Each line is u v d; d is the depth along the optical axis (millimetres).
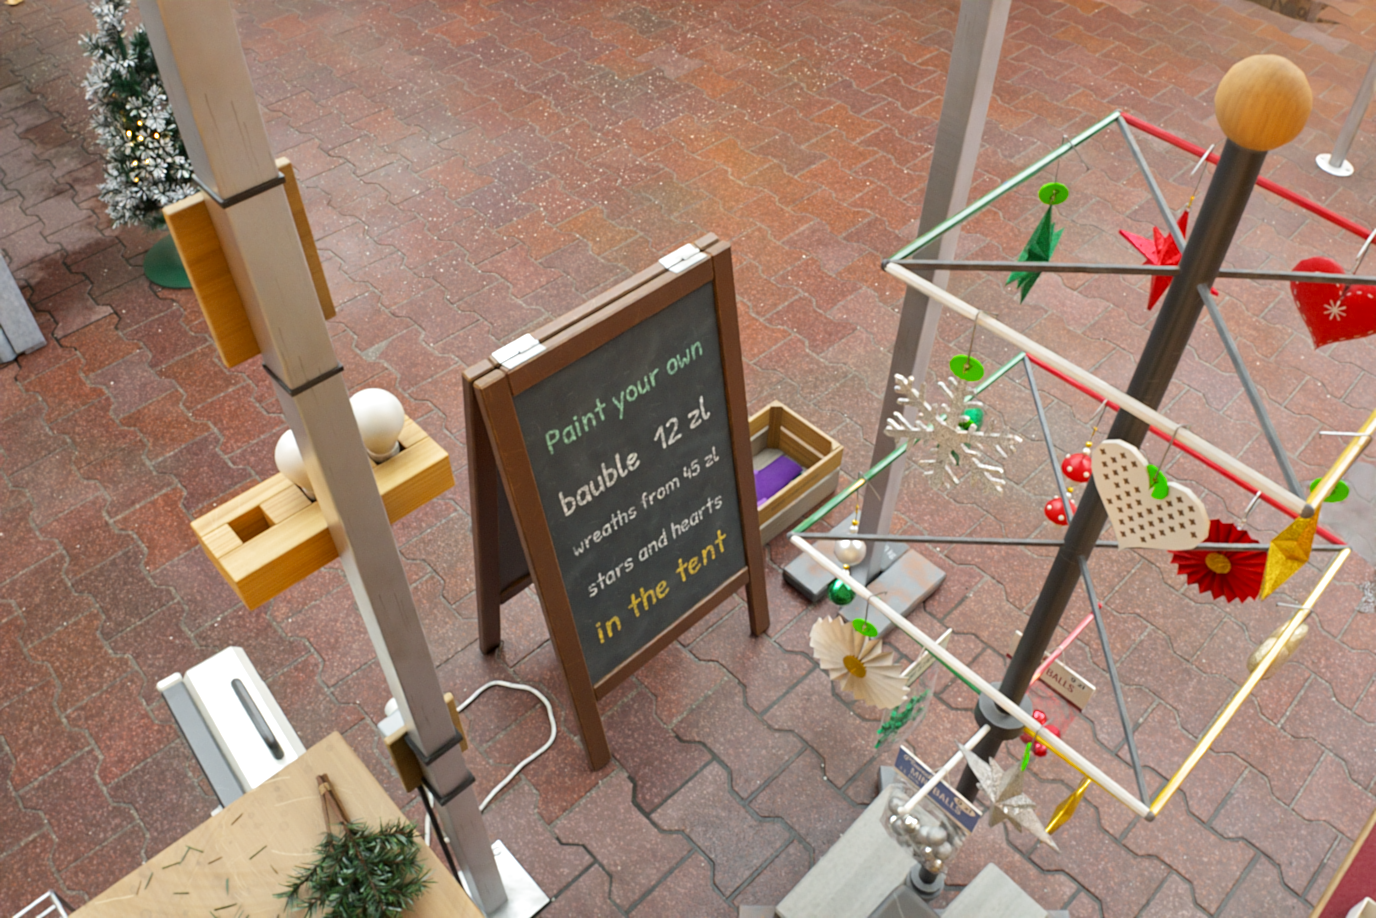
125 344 2705
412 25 3929
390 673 1196
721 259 1570
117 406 2550
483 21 3947
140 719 1972
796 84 3615
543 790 1880
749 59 3735
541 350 1405
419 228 3046
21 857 1778
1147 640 2089
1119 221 3062
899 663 2055
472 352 2680
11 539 2266
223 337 835
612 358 1507
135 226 3063
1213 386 2588
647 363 1561
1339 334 820
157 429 2496
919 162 3277
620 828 1832
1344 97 3623
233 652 1494
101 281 2886
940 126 1426
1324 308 816
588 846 1811
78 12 4107
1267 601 2148
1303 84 614
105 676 2036
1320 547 955
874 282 2869
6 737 1938
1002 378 2608
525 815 1848
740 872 1779
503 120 3454
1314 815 1823
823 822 1838
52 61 3814
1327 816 1821
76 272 2918
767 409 2334
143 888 965
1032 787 1879
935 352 2674
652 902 1745
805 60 3730
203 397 2570
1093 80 3643
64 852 1788
